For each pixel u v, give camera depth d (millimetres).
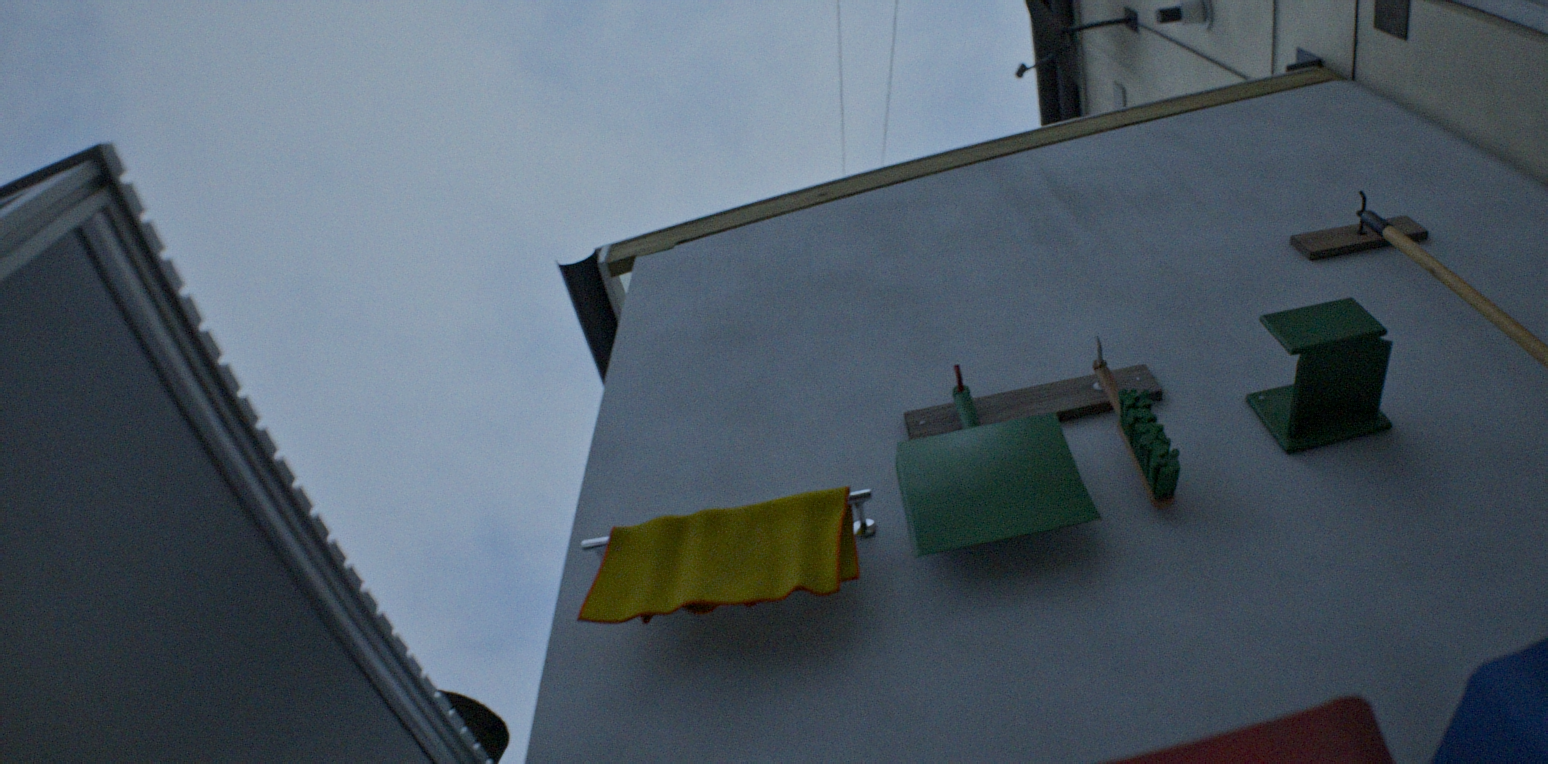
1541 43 1514
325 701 1097
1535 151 1619
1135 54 3981
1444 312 1336
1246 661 919
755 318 1791
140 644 1031
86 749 1181
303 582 908
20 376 789
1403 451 1111
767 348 1686
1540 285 1333
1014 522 1102
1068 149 2198
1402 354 1276
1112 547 1106
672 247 2176
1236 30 2923
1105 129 2282
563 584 1265
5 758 1209
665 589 1115
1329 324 1139
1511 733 527
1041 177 2084
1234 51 2984
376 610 1010
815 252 1984
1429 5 1851
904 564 1165
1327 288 1468
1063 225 1857
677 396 1614
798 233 2087
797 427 1462
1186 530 1099
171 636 1021
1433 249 1497
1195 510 1123
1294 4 2487
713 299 1899
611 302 2240
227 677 1069
